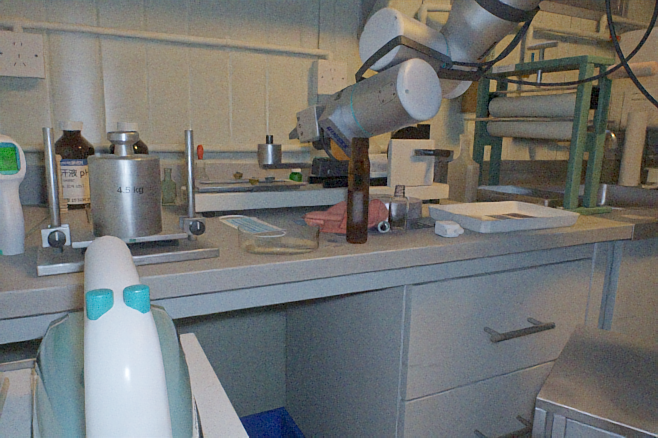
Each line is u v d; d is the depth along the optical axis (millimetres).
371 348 900
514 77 1592
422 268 779
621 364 763
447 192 1154
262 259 637
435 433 860
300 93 1271
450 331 830
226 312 1290
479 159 1280
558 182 1723
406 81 728
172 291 571
